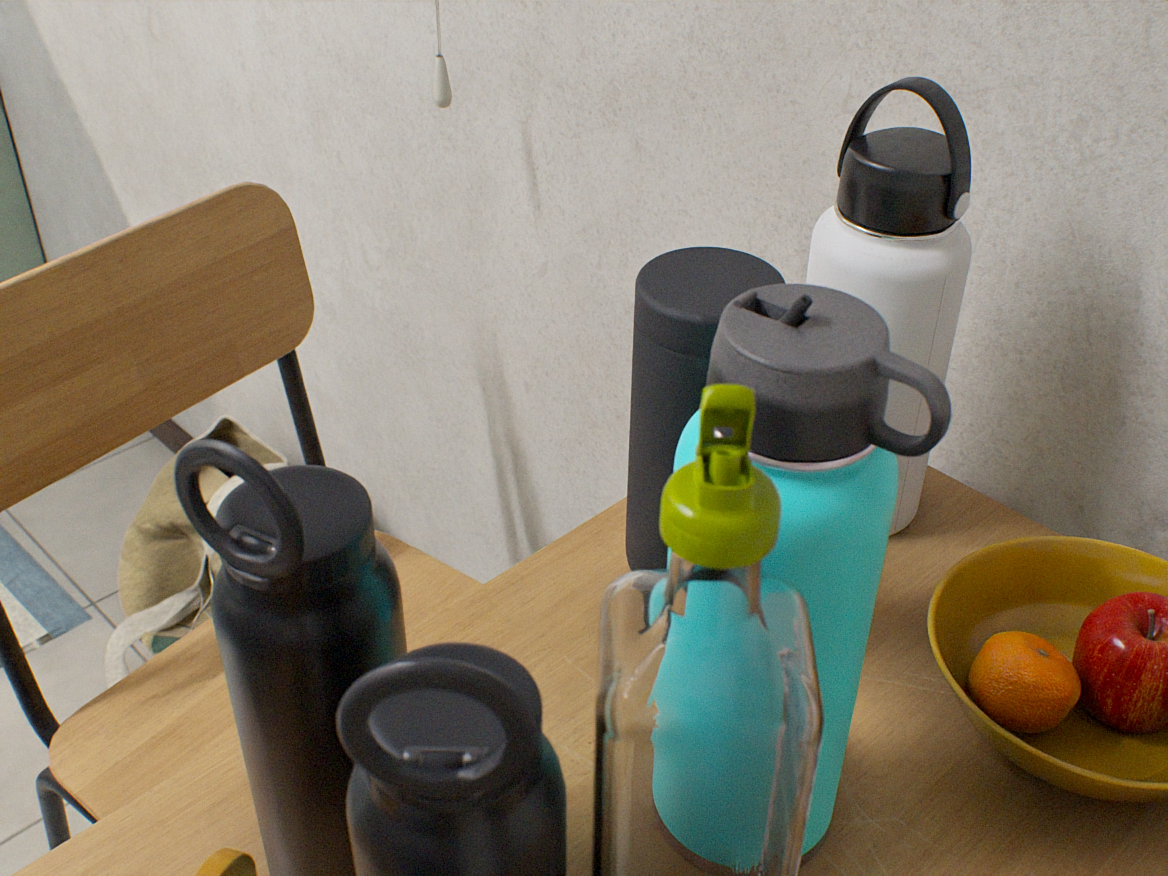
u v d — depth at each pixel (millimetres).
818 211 918
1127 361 788
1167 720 664
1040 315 819
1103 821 644
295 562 463
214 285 1066
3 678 1716
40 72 1890
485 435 1385
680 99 971
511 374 1298
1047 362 830
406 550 1238
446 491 1503
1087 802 654
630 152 1035
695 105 962
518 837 417
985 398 878
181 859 623
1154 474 806
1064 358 819
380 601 507
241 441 1765
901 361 463
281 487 447
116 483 2050
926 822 643
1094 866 623
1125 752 670
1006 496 899
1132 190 740
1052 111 756
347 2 1240
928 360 738
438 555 1587
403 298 1393
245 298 1093
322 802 544
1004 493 900
